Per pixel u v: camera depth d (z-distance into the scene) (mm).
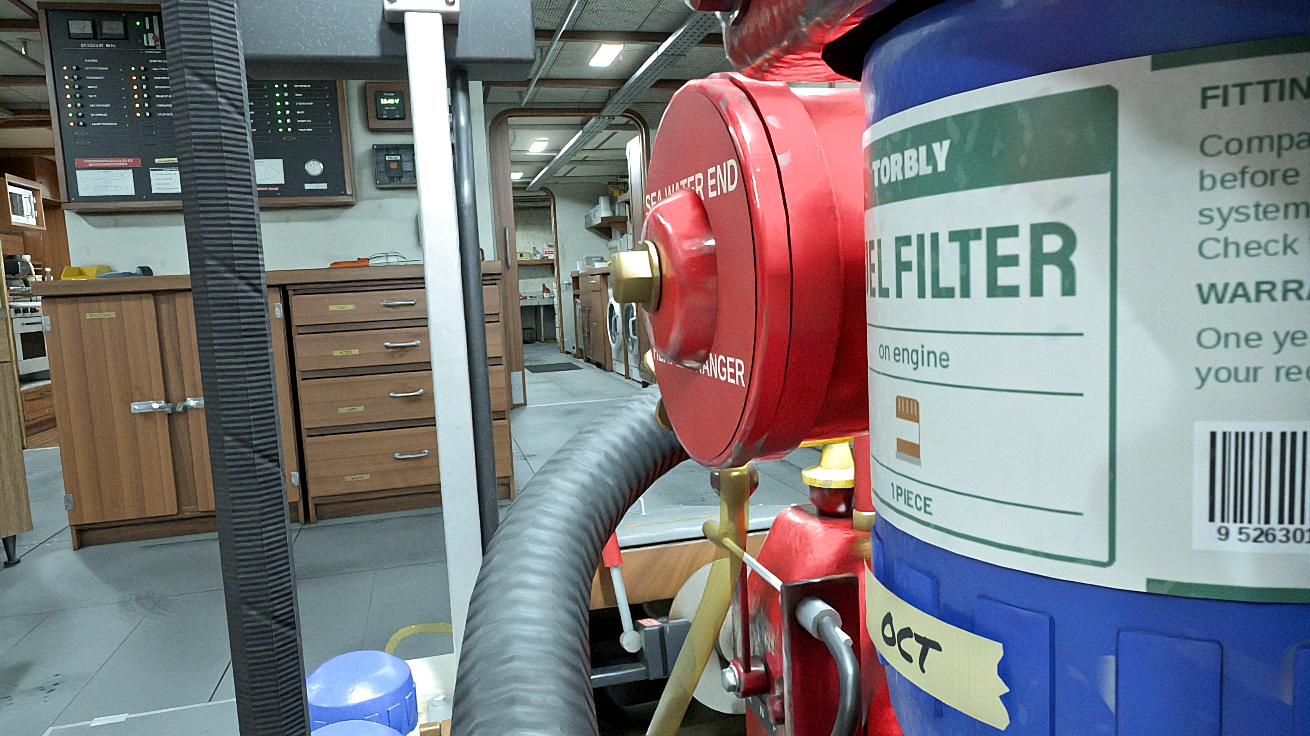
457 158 780
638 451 369
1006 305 108
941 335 117
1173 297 96
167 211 3040
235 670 150
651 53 4374
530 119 5932
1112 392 101
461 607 783
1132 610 103
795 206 196
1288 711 98
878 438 137
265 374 147
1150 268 97
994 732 116
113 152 2897
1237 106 92
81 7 2830
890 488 133
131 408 2794
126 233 3014
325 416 2948
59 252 6824
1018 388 108
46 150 6028
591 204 9801
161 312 2809
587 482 335
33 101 4689
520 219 12125
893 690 143
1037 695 110
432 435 3044
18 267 5891
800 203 197
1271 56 90
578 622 265
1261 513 95
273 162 3022
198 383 2839
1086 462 103
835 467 569
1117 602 103
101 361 2762
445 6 731
